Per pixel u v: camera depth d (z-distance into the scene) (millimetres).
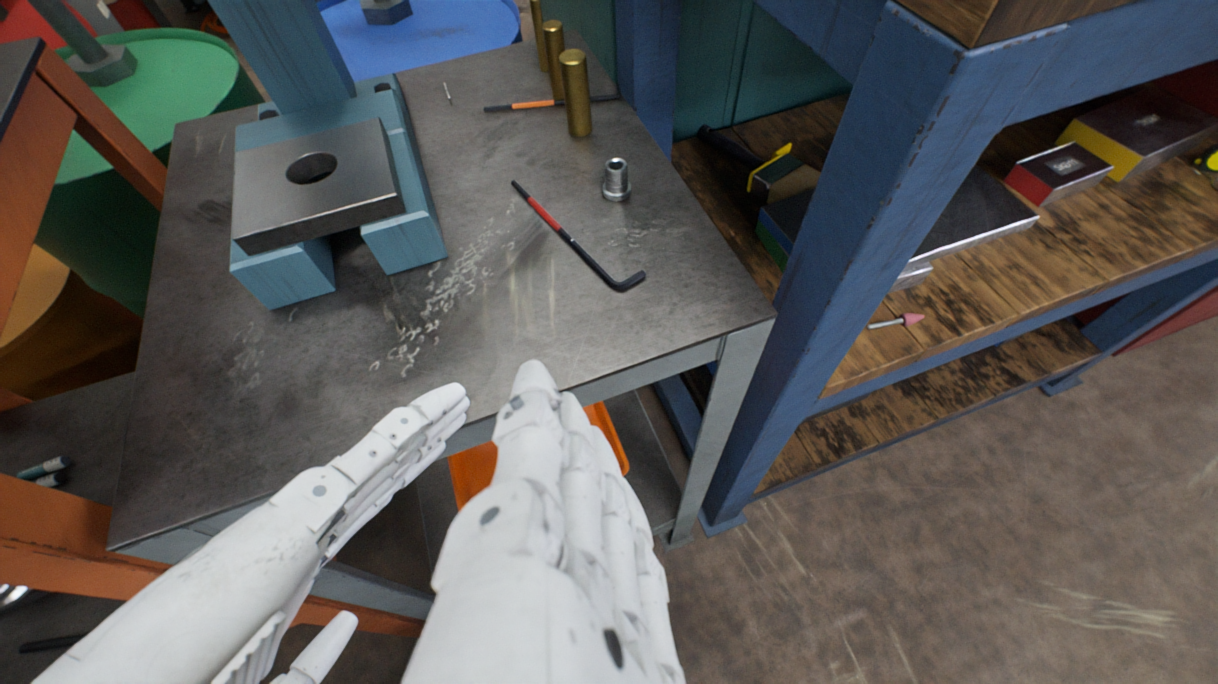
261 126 434
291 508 147
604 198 438
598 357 351
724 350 380
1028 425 1088
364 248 420
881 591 931
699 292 377
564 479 119
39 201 378
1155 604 901
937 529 984
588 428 147
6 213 349
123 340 898
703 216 420
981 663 866
